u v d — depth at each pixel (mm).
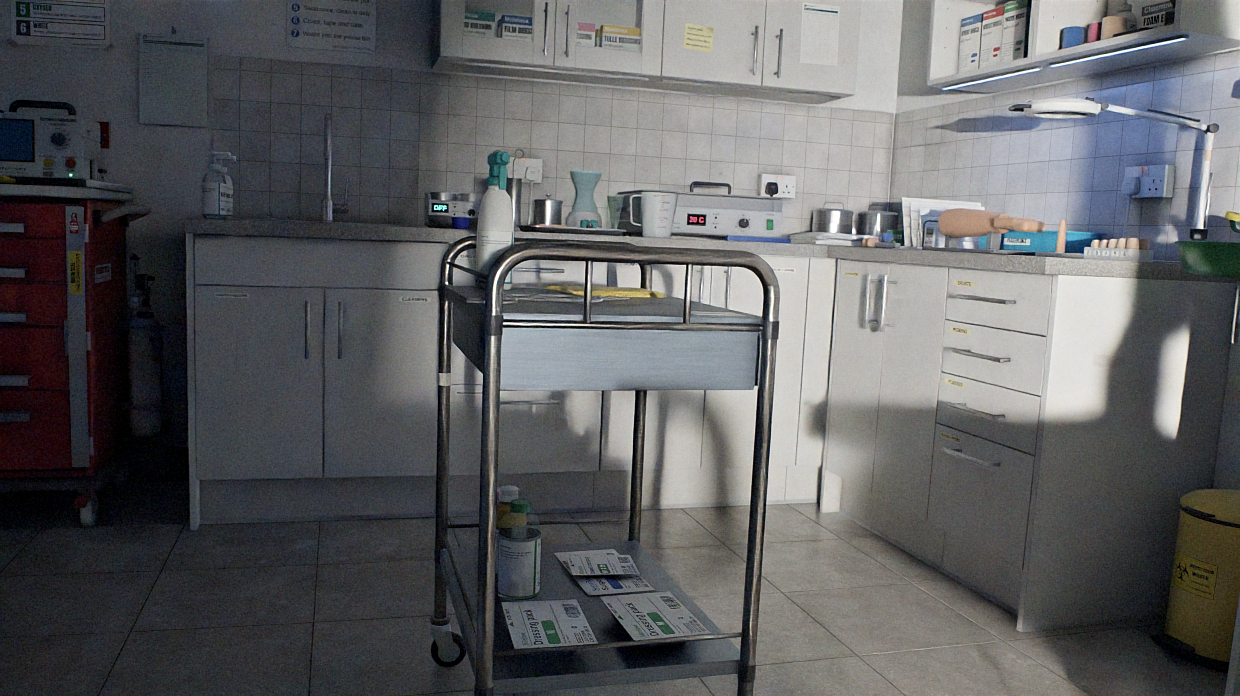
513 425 3026
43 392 2640
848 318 3140
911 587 2606
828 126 3806
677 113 3630
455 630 2199
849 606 2451
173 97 3143
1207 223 2444
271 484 2910
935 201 3216
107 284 2871
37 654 1955
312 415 2854
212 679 1898
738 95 3648
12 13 2991
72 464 2676
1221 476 2408
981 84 3124
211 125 3201
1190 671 2120
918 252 2689
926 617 2395
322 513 2963
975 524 2495
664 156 3638
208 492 2862
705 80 3341
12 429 2630
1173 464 2381
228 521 2887
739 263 1405
